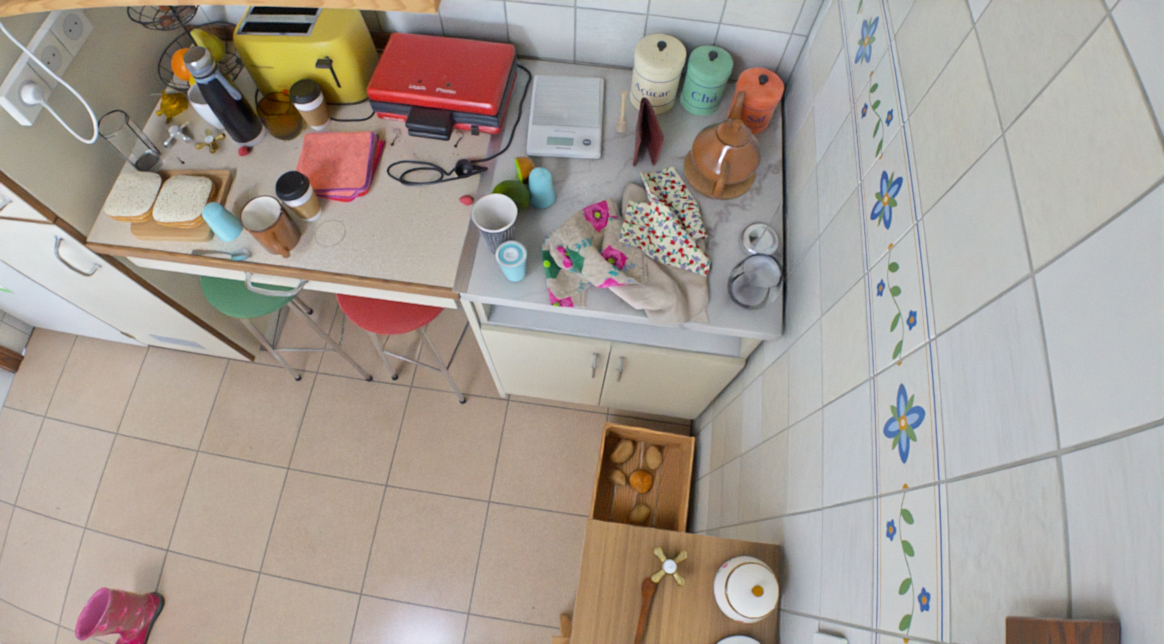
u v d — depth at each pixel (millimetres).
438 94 1153
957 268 561
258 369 1976
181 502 1801
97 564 1715
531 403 1939
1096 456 355
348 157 1181
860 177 832
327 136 1194
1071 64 412
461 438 1892
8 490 1792
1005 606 417
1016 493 431
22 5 781
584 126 1222
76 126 1068
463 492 1828
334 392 1948
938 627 497
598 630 883
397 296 1219
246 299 1398
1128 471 325
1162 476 296
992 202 513
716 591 865
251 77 1224
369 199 1178
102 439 1873
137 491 1810
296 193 1059
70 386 1942
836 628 700
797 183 1133
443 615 1691
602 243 1110
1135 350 334
